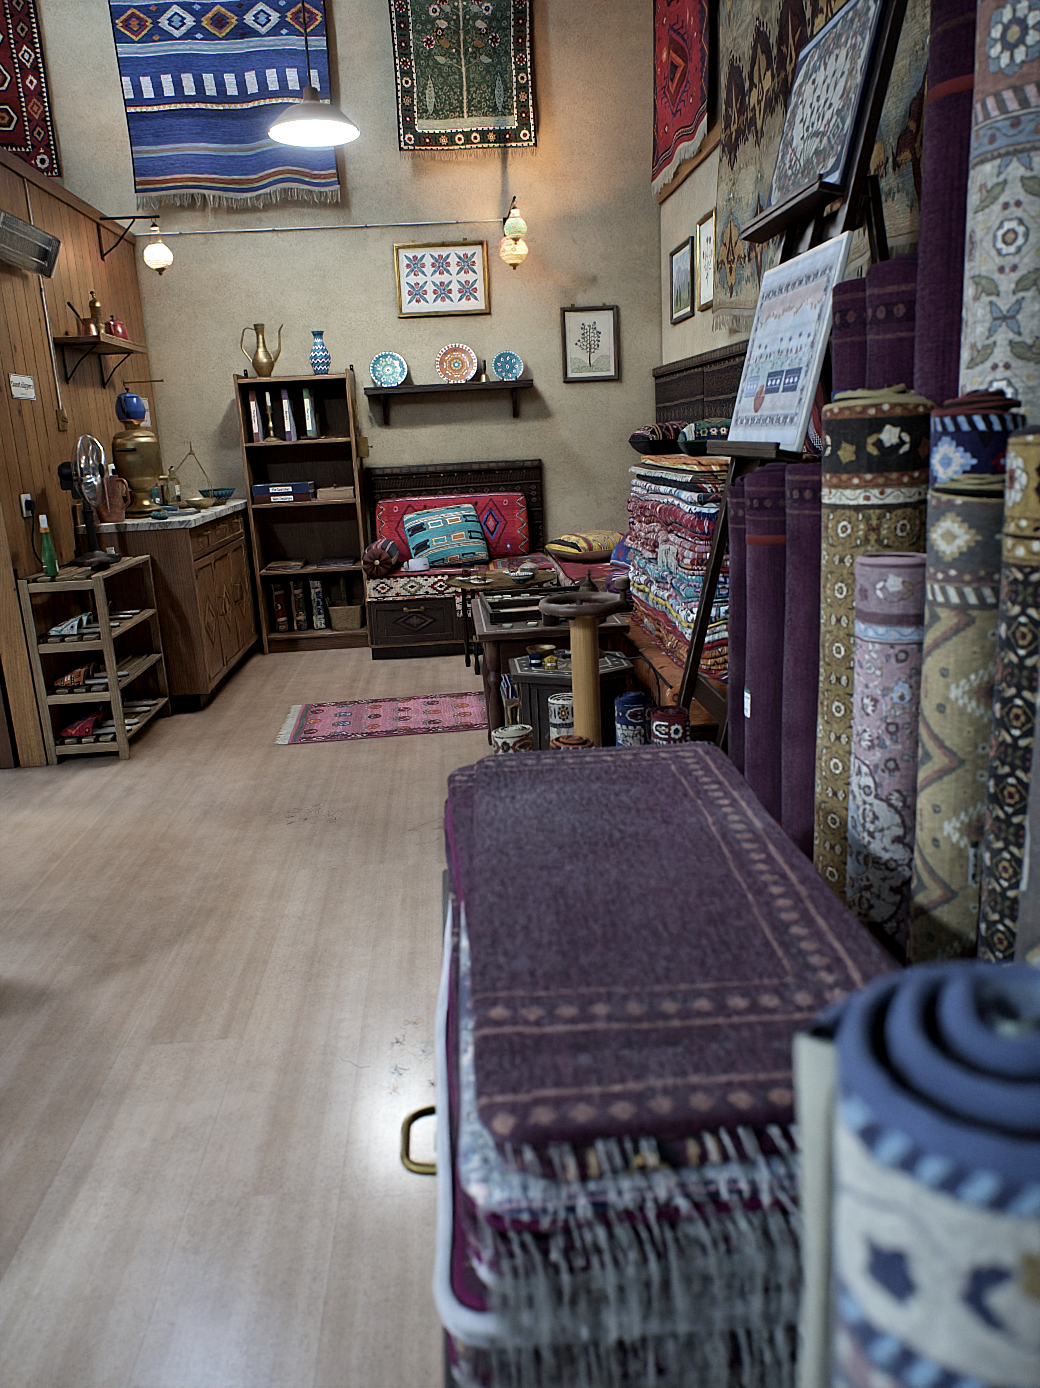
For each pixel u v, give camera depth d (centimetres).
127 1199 164.8
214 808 340.5
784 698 175.9
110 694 392.1
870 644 139.7
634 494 365.5
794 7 337.1
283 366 578.9
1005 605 108.7
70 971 238.2
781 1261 69.1
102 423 488.0
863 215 209.0
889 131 273.8
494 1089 72.0
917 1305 33.9
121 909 269.1
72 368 452.7
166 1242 155.4
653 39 542.4
